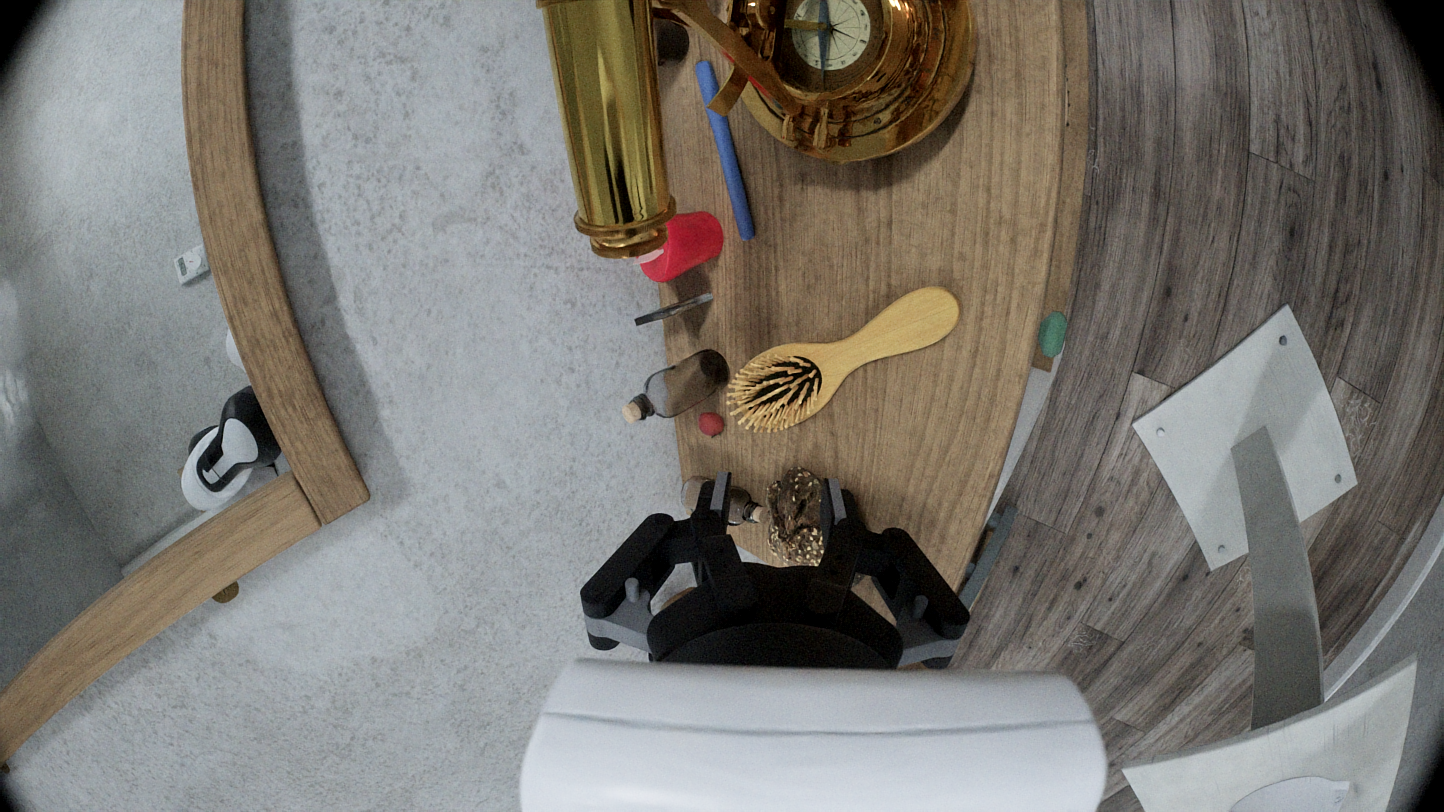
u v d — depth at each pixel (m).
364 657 0.336
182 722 0.190
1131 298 0.717
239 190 0.165
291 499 0.247
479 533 0.400
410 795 0.405
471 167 0.290
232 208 0.166
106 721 0.119
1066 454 0.954
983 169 0.218
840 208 0.292
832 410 0.374
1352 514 0.388
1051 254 0.222
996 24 0.168
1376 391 0.302
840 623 0.151
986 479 0.301
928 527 0.354
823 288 0.330
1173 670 0.857
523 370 0.384
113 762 0.111
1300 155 0.309
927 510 0.348
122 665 0.146
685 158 0.358
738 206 0.333
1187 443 0.710
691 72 0.311
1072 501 0.981
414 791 0.408
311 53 0.172
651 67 0.135
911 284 0.283
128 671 0.151
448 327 0.324
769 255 0.349
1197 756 0.226
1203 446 0.682
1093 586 1.003
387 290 0.280
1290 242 0.403
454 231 0.301
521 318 0.367
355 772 0.343
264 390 0.217
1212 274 0.565
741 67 0.177
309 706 0.297
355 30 0.185
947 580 0.360
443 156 0.272
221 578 0.211
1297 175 0.334
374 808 0.367
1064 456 0.960
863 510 0.395
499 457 0.393
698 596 0.163
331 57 0.183
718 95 0.191
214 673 0.221
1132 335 0.744
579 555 0.501
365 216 0.249
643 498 0.546
